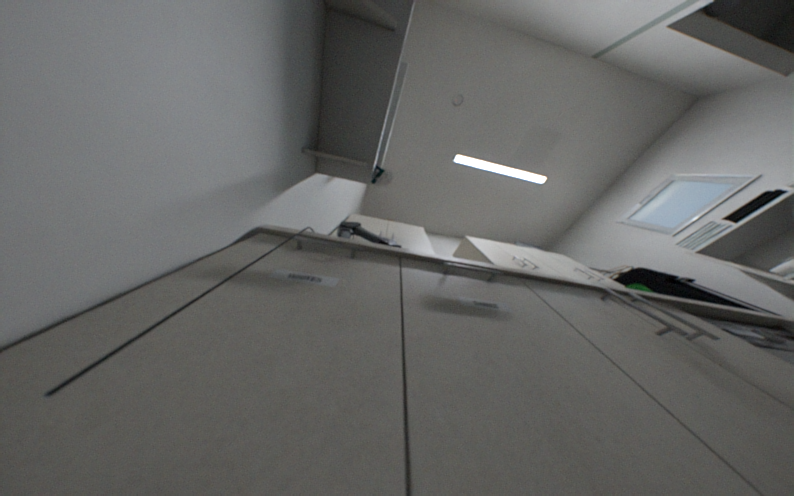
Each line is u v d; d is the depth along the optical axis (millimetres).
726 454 210
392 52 510
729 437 230
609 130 1914
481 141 1975
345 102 575
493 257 1412
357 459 146
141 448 129
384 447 156
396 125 1892
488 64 1624
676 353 369
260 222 471
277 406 165
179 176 262
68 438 126
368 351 232
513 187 2269
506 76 1670
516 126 1895
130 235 230
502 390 223
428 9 1441
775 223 1173
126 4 175
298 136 518
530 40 1538
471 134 1937
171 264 288
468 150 2027
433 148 2016
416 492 137
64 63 154
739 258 1334
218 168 316
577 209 2441
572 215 2493
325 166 686
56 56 150
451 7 1435
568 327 372
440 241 2356
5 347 168
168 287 256
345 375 201
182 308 194
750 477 194
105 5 165
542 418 203
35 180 158
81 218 188
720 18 1465
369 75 538
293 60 410
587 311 450
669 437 214
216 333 212
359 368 211
